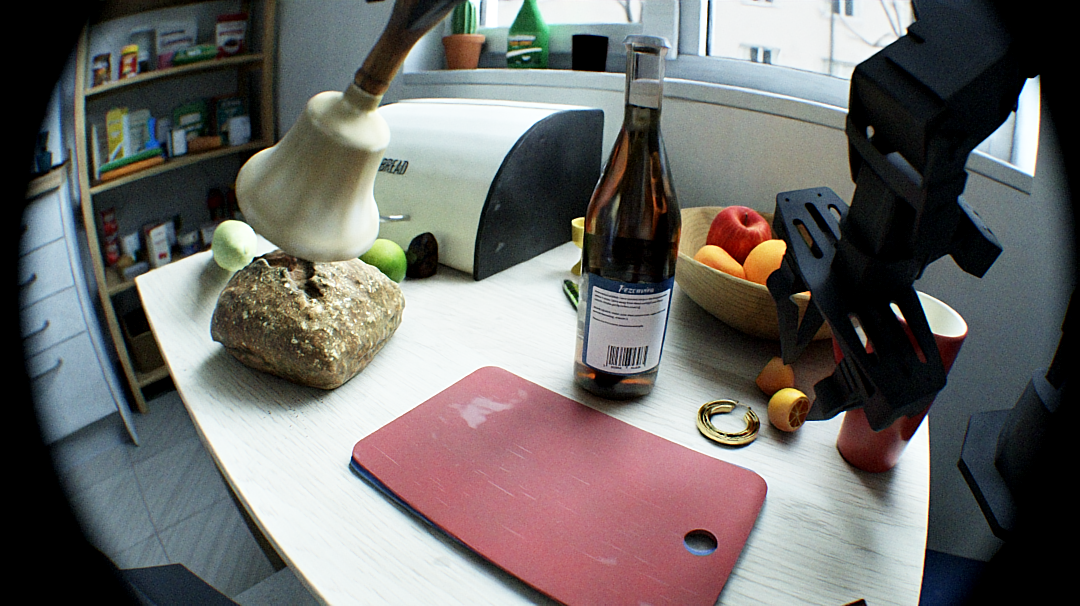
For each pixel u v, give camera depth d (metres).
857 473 0.274
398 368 0.387
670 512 0.251
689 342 0.448
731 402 0.353
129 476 0.922
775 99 0.579
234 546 0.853
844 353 0.212
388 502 0.256
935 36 0.125
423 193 0.592
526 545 0.228
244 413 0.307
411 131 0.654
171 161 1.171
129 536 0.735
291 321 0.327
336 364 0.333
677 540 0.231
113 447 0.997
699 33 0.717
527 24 0.812
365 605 0.187
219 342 0.352
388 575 0.207
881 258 0.182
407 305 0.491
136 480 0.921
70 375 0.816
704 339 0.453
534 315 0.486
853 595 0.182
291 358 0.325
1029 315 0.402
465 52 0.908
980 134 0.128
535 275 0.578
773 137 0.600
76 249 0.865
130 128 1.106
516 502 0.257
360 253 0.224
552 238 0.652
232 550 0.839
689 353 0.429
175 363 0.348
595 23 0.800
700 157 0.675
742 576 0.211
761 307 0.380
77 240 0.928
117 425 1.020
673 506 0.255
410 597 0.196
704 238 0.581
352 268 0.385
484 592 0.205
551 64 0.907
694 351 0.433
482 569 0.219
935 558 0.422
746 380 0.389
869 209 0.180
